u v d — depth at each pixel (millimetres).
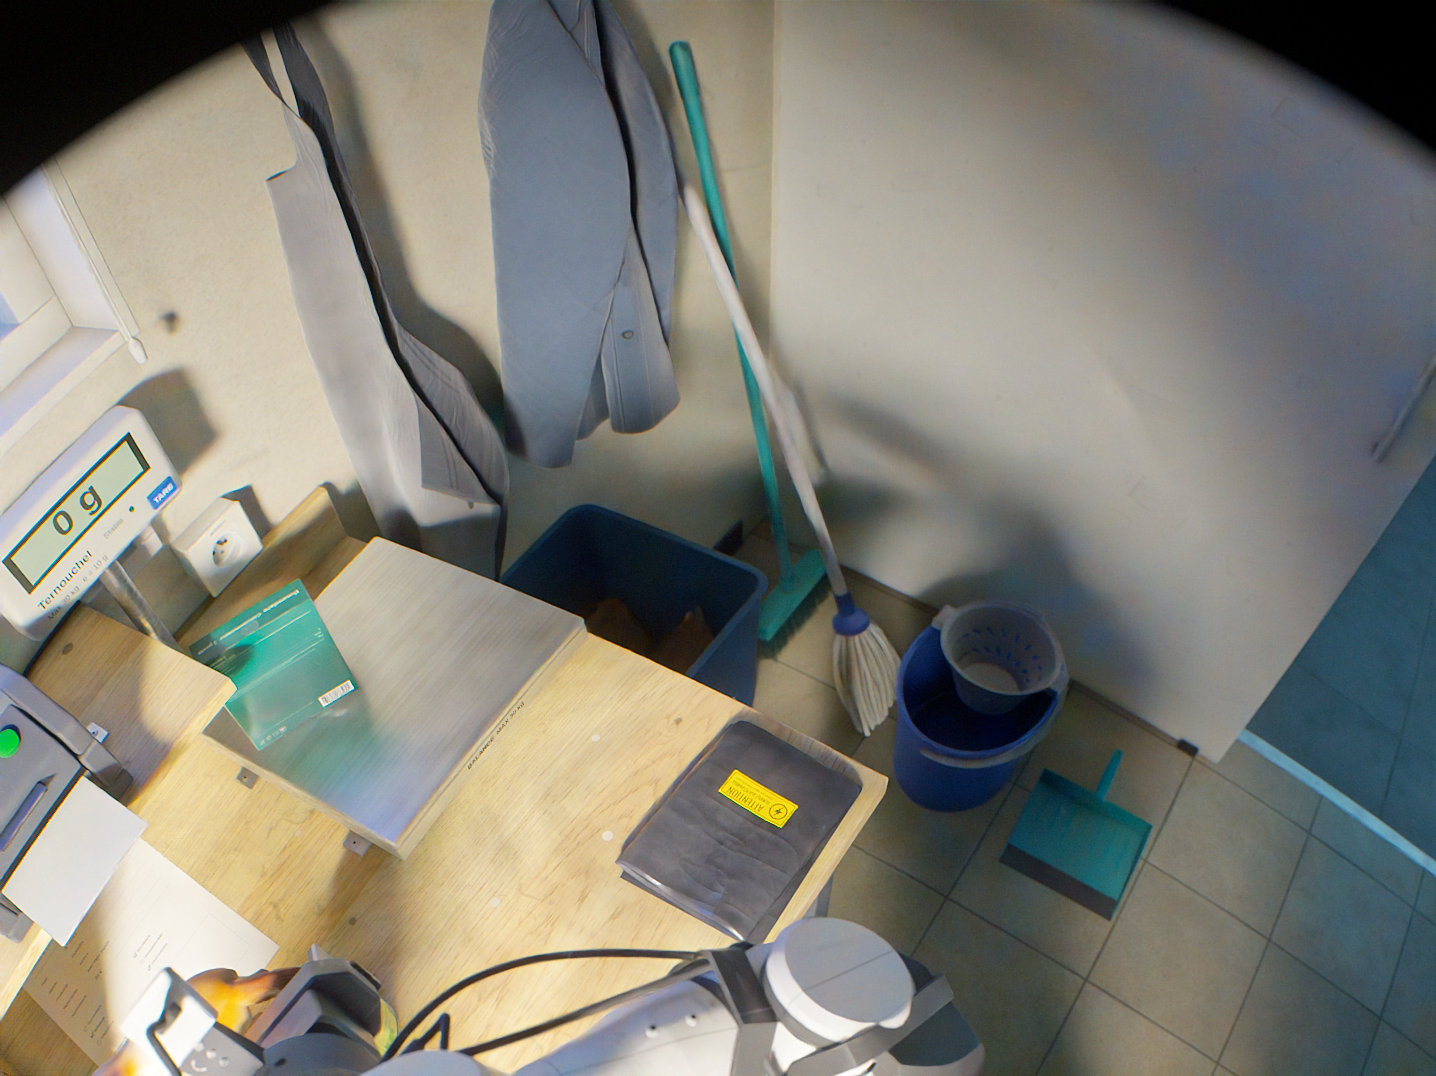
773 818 909
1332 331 934
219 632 769
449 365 888
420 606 946
